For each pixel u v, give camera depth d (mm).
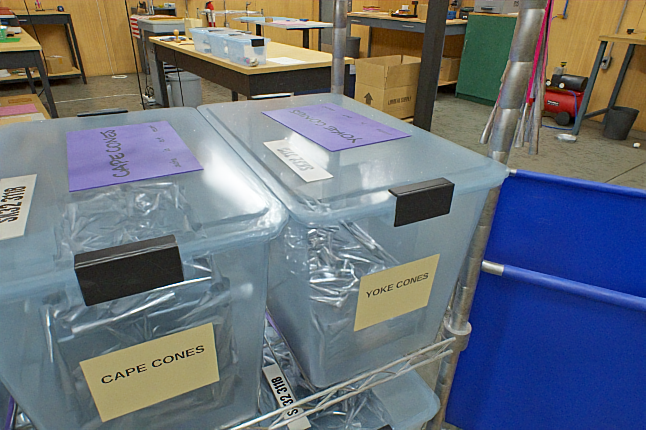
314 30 8082
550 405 978
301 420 618
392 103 3844
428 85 3753
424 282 514
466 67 5155
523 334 912
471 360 1013
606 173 3268
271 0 7412
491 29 4771
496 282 881
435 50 3627
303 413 536
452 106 5043
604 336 832
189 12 6700
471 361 1014
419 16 5220
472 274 582
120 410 394
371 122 609
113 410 390
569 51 4607
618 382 867
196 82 4110
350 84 4104
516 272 839
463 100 5323
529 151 566
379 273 465
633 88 4229
